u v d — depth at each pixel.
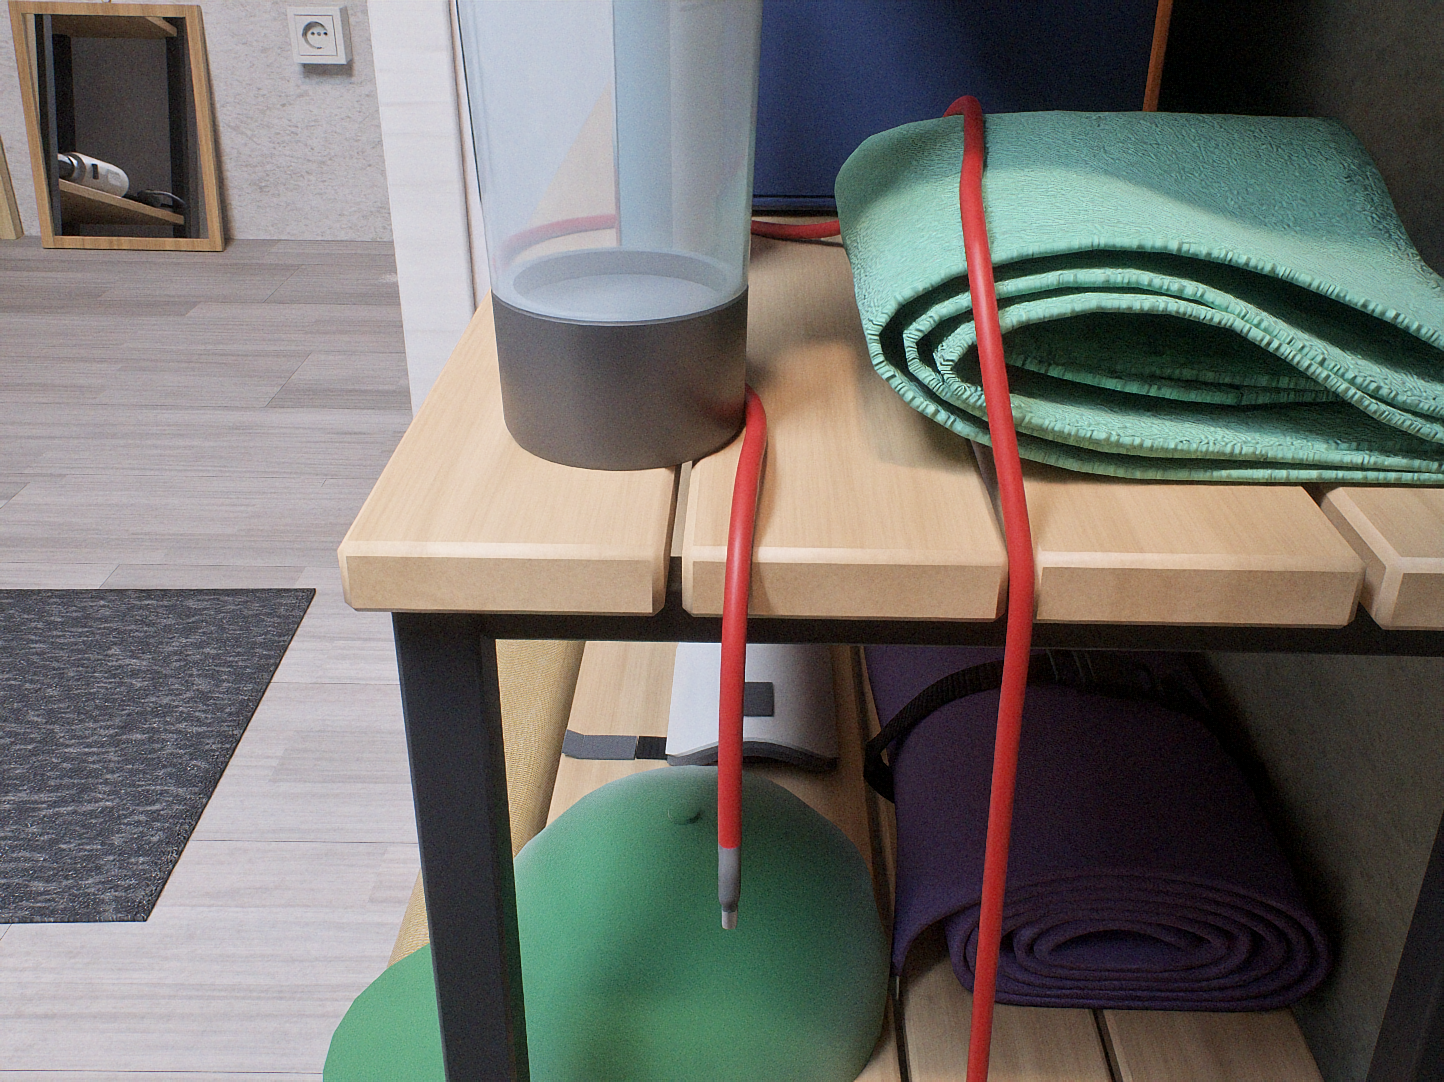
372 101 2.183
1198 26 0.867
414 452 0.426
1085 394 0.419
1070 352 0.410
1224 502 0.397
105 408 1.639
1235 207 0.477
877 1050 0.629
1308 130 0.522
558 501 0.396
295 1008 0.822
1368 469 0.405
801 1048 0.578
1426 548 0.373
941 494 0.401
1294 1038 0.638
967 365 0.406
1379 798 0.602
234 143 2.218
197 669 1.135
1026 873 0.617
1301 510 0.393
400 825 0.968
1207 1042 0.635
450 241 1.191
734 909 0.388
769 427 0.445
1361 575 0.369
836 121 0.651
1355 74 0.640
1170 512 0.391
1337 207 0.487
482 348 0.509
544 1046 0.576
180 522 1.379
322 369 1.758
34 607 1.223
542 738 0.955
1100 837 0.628
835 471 0.415
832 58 0.638
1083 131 0.491
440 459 0.422
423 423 0.446
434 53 1.122
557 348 0.398
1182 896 0.619
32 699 1.097
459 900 0.450
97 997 0.830
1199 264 0.408
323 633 1.194
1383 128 0.610
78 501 1.419
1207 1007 0.649
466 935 0.456
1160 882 0.615
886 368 0.394
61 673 1.130
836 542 0.374
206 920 0.886
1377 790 0.604
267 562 1.306
